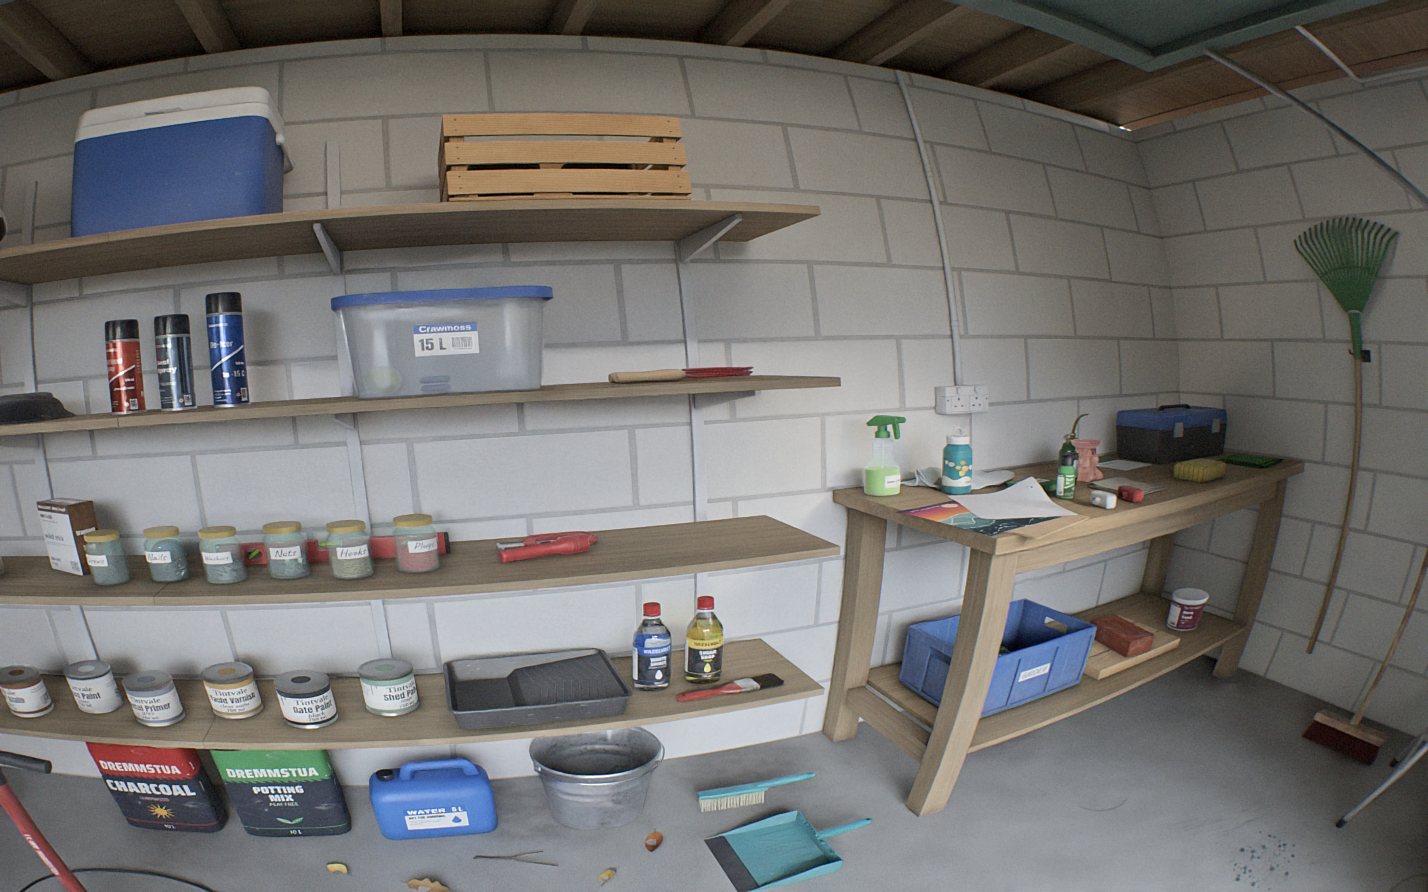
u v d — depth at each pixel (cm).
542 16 154.8
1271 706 109.0
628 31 164.9
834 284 162.2
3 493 147.6
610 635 166.4
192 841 131.4
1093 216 169.3
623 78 151.3
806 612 171.5
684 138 154.5
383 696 137.4
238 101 112.5
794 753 167.0
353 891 115.9
